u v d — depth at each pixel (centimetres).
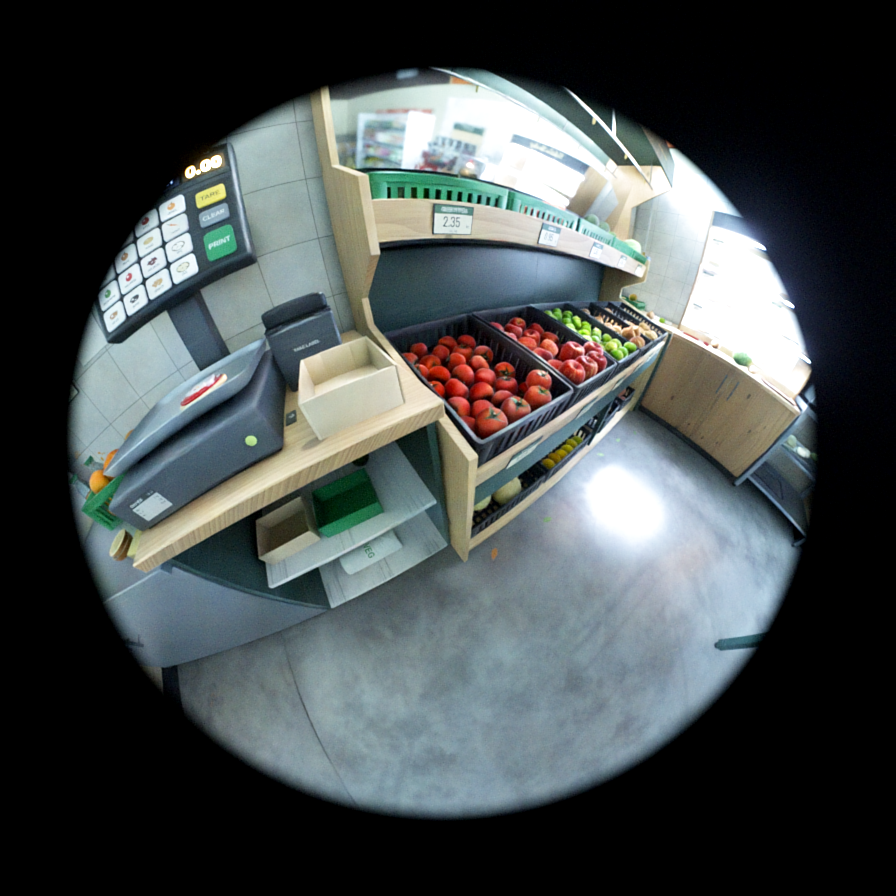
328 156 22.3
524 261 83.2
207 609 30.4
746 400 64.7
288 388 41.4
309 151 23.3
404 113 20.8
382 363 33.7
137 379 29.2
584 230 55.3
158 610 19.7
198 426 20.0
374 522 58.5
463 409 48.1
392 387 29.2
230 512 20.7
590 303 98.0
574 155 40.9
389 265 59.5
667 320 125.6
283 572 47.1
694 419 106.5
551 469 93.3
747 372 58.9
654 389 130.6
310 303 31.6
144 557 13.2
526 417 40.1
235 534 42.0
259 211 28.9
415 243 56.0
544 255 85.6
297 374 37.1
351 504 62.5
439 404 31.5
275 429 24.9
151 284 13.4
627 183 55.6
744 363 59.2
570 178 52.2
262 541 49.4
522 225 41.7
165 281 15.0
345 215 31.6
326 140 18.8
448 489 55.8
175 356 36.1
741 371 61.9
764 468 69.6
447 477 51.6
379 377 27.2
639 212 88.1
